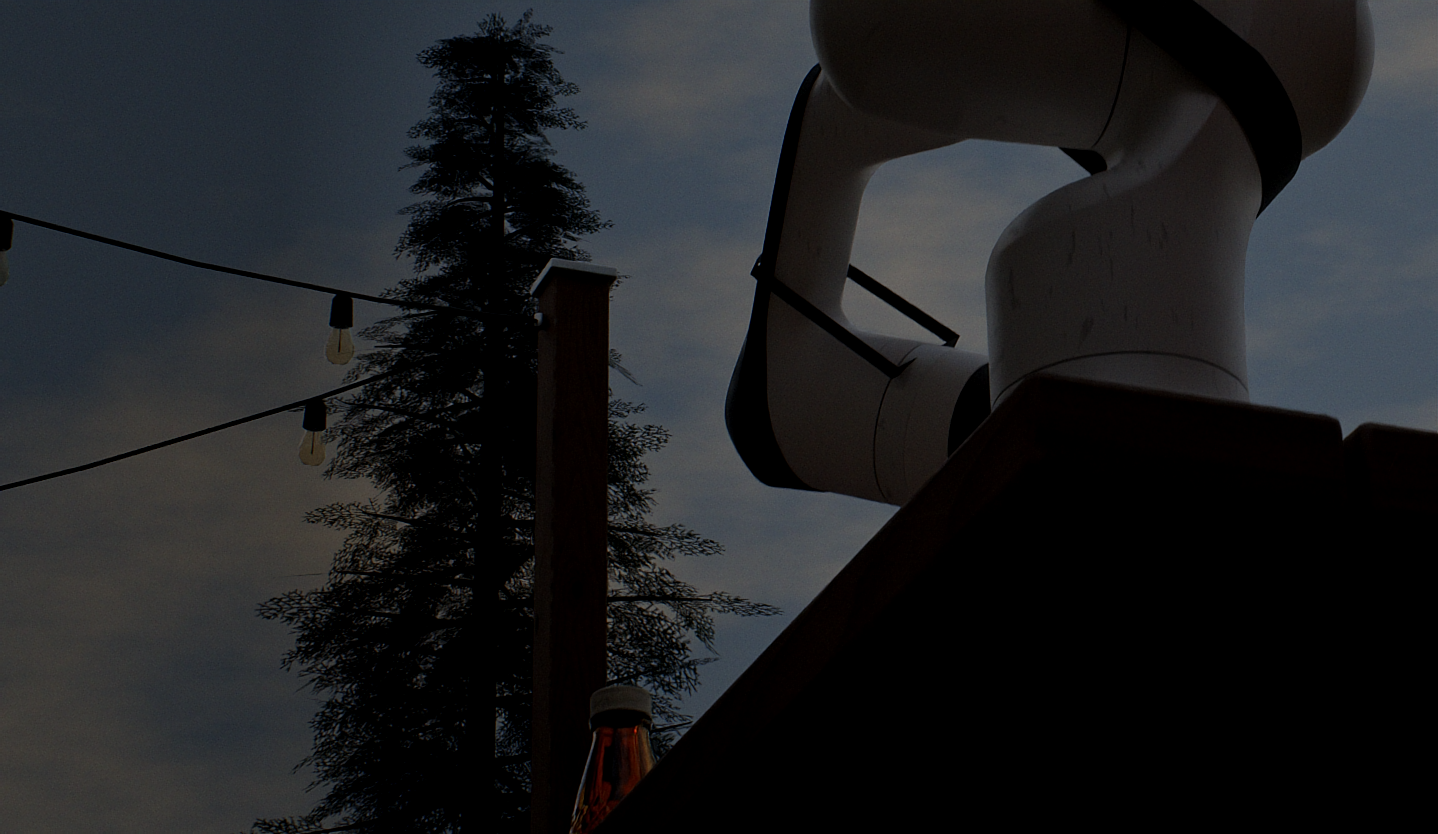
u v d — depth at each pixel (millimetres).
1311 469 1276
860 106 1684
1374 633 1370
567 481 5929
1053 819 1449
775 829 1500
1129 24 1676
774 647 1420
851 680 1371
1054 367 1591
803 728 1408
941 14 1651
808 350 2185
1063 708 1410
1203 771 1480
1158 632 1353
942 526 1289
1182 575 1310
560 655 5788
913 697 1390
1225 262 1639
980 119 1681
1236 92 1667
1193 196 1637
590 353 6052
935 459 2143
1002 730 1425
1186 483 1251
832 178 2149
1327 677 1404
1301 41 1699
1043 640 1352
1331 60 1708
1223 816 1484
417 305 5848
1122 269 1606
